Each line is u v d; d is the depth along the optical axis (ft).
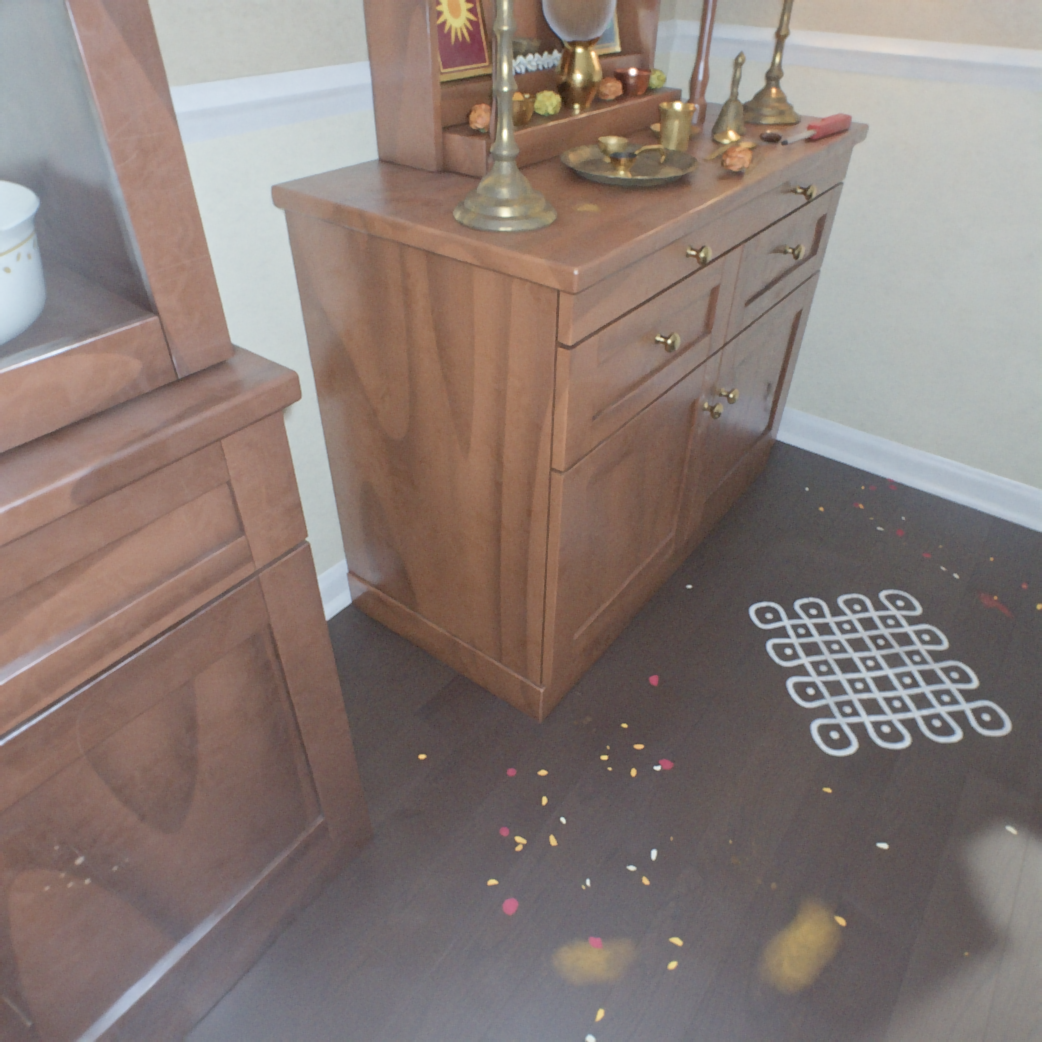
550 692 4.143
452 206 3.082
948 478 5.958
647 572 4.625
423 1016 3.075
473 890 3.482
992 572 5.303
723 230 3.534
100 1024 2.558
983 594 5.123
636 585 4.547
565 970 3.222
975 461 5.812
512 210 2.828
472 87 3.536
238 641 2.350
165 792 2.382
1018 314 5.159
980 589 5.162
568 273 2.565
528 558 3.562
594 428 3.230
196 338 1.975
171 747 2.327
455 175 3.468
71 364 1.743
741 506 5.858
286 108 3.290
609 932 3.347
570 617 3.860
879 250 5.488
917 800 3.889
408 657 4.584
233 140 3.193
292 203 3.253
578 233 2.839
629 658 4.611
